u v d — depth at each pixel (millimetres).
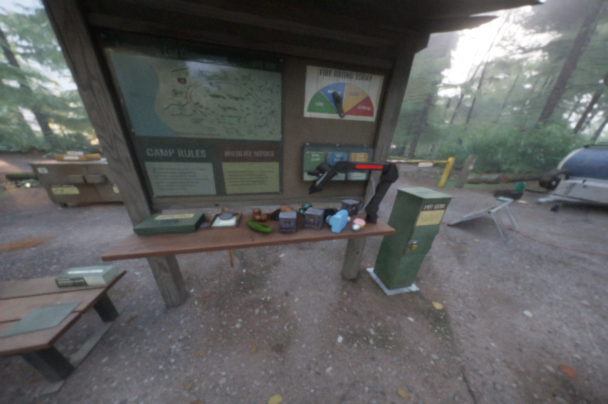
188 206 959
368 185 1133
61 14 582
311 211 876
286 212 853
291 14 716
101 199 2747
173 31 667
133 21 635
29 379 826
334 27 764
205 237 770
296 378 861
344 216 862
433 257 1841
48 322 738
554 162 7135
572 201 3132
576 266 1784
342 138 1003
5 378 827
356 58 836
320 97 889
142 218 914
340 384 847
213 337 1029
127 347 964
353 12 813
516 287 1482
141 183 853
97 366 881
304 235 816
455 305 1291
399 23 874
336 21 757
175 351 954
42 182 2496
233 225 877
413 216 1138
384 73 907
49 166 2437
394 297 1341
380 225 945
